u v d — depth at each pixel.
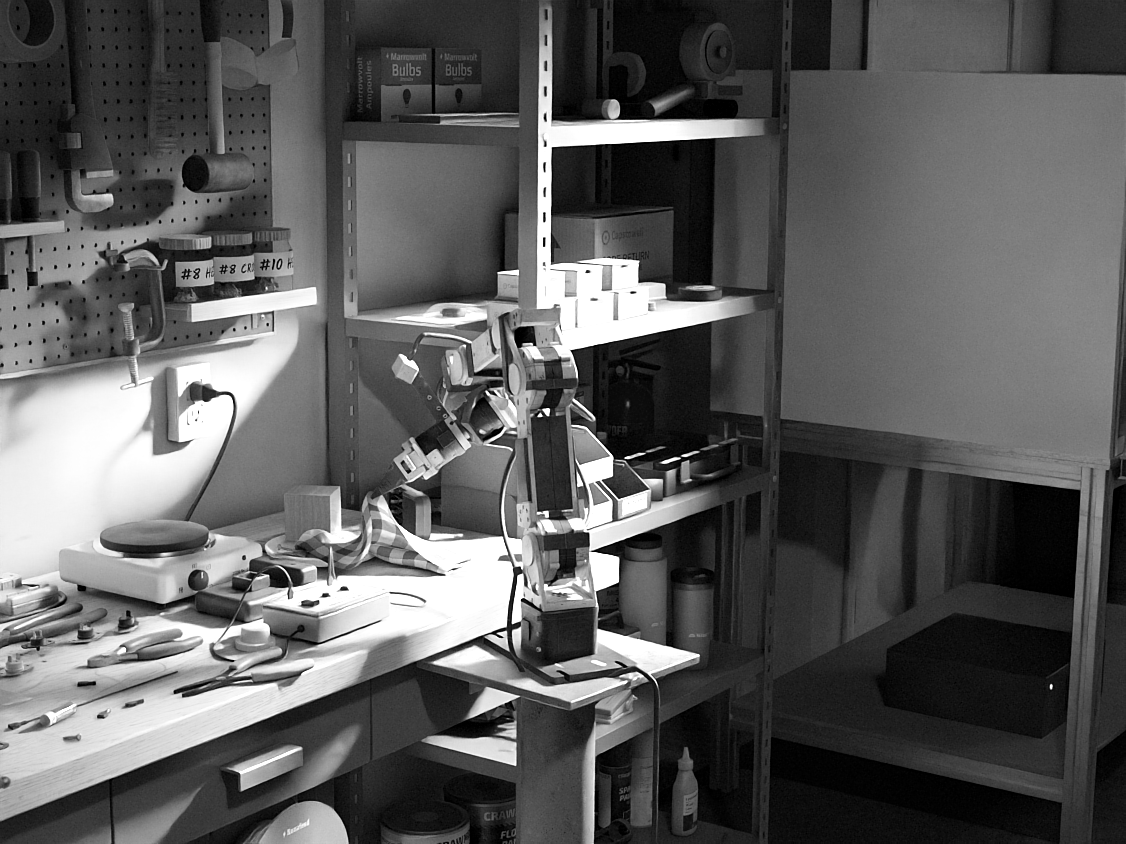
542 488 2.611
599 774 3.859
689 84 3.497
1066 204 3.763
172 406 2.999
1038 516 5.778
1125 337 5.089
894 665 4.334
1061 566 5.769
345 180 3.210
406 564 2.868
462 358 2.817
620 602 3.604
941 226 3.918
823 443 4.174
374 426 3.424
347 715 2.530
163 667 2.394
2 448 2.753
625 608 3.591
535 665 2.563
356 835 3.422
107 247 2.838
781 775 4.599
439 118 3.114
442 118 3.117
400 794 3.602
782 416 4.191
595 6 3.813
